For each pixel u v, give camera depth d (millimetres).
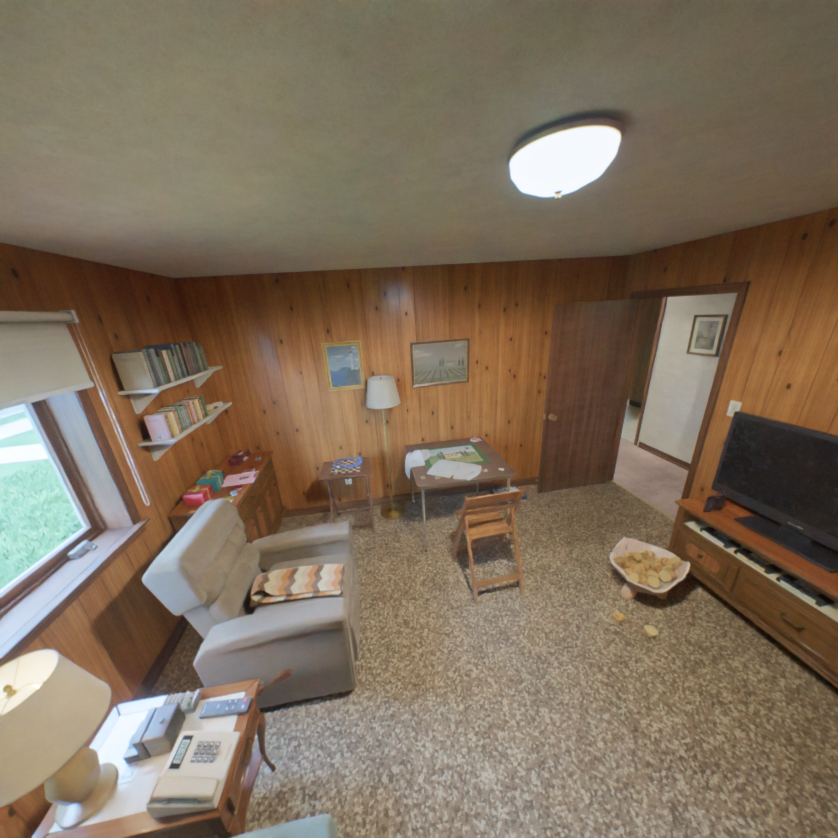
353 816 1340
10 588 1388
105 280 1874
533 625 2089
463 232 1710
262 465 2814
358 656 1848
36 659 955
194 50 478
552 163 767
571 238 2063
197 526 1672
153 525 2051
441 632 2083
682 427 3839
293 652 1583
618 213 1540
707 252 2354
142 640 1864
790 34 523
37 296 1469
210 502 1934
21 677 951
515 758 1480
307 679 1661
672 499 3286
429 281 2853
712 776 1384
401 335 2977
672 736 1518
